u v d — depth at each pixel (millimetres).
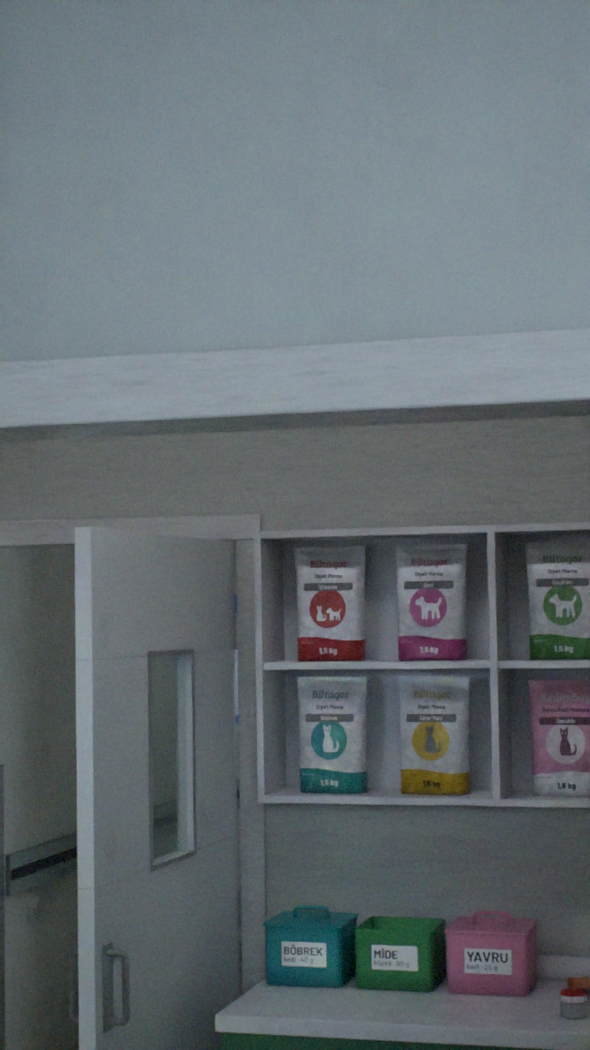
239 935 9107
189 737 4339
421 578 4405
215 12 1782
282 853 4609
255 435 4684
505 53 1698
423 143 1716
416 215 1714
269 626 4492
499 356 1673
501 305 1687
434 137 1713
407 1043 3948
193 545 4385
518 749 4443
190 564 4360
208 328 1768
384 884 4530
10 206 1834
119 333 1794
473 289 1695
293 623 4621
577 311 1667
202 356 1755
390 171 1724
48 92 1828
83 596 3779
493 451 4506
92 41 1817
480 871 4464
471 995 4205
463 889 4474
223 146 1773
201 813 4382
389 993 4241
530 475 4477
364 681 4456
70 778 6979
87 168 1812
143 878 4005
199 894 4351
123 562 3948
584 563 4304
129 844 3932
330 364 1719
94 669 3776
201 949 4352
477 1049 3905
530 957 4241
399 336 1713
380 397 1703
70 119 1820
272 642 4515
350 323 1727
